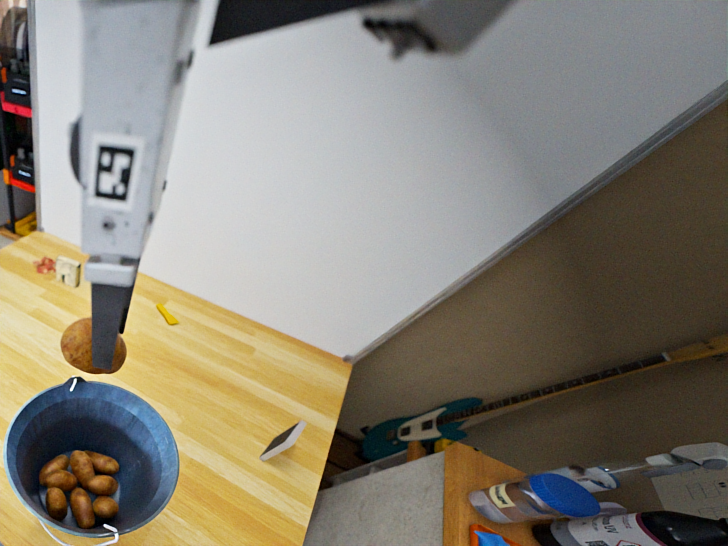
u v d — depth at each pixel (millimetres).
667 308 874
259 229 853
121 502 624
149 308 1050
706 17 398
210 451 731
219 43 113
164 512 640
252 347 958
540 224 568
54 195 1181
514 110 517
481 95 526
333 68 598
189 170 858
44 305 1031
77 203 1144
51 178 1139
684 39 413
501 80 507
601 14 432
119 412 555
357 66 580
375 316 828
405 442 1354
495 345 1140
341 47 577
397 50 102
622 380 982
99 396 545
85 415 594
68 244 1281
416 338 1268
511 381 1180
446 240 660
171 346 942
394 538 758
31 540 595
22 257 1203
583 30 446
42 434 583
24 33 1098
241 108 712
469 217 621
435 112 564
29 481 561
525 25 467
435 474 770
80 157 149
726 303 817
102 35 103
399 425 1449
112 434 613
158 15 96
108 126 122
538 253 944
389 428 1487
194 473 696
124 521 451
